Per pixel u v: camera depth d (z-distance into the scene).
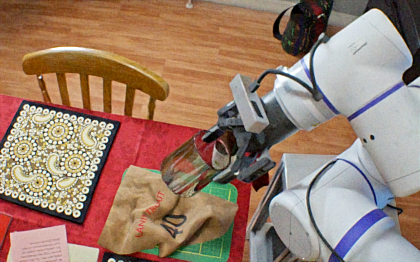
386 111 0.484
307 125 0.559
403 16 1.684
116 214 0.929
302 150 1.958
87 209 0.940
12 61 2.150
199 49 2.286
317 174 0.771
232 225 0.949
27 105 1.095
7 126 1.056
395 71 0.494
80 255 0.875
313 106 0.536
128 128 1.083
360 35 0.494
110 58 1.092
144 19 2.399
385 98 0.485
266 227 1.570
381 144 0.494
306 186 0.760
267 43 2.356
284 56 2.307
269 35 2.397
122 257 0.883
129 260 0.881
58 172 0.989
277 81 0.574
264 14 2.506
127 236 0.888
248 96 0.547
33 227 0.904
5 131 1.046
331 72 0.513
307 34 2.154
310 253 0.728
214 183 1.008
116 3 2.472
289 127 0.572
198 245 0.915
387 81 0.489
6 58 2.161
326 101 0.527
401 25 1.710
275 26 2.354
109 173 1.004
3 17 2.359
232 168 0.611
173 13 2.446
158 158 1.039
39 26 2.321
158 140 1.070
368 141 0.512
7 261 0.843
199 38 2.336
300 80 0.510
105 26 2.346
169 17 2.423
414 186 0.473
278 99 0.564
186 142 0.641
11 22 2.334
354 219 0.680
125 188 0.966
